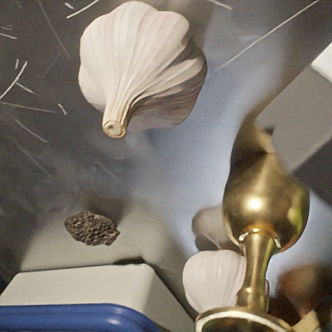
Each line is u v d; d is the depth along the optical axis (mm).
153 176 255
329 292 283
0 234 357
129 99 155
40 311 317
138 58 154
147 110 164
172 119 174
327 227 244
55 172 279
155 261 319
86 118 237
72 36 203
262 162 212
